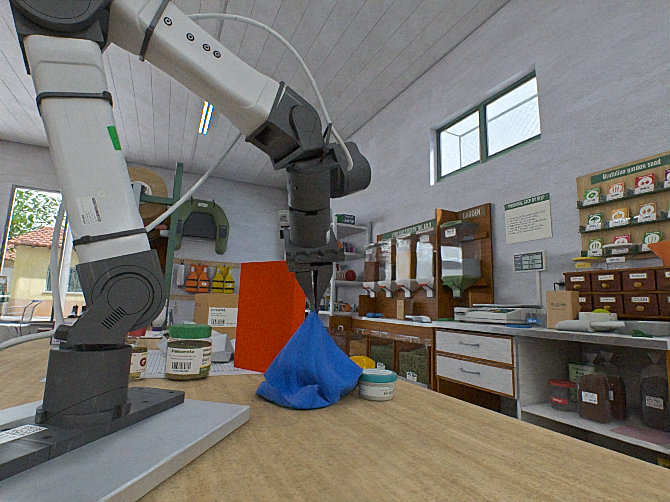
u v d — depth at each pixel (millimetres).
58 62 286
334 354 486
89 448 251
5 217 5329
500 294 2516
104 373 283
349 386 454
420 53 3298
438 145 3418
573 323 1492
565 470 276
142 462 234
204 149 5598
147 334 1157
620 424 1429
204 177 455
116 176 309
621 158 1893
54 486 198
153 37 341
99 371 280
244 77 393
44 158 5650
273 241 7216
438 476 263
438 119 3319
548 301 1713
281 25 3016
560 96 2244
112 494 195
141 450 253
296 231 467
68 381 270
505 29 2694
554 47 2310
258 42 3227
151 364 661
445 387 2192
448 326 2100
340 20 2941
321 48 3280
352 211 4731
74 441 248
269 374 470
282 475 257
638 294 1580
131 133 5112
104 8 320
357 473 264
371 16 2888
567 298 1636
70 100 294
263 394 449
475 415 418
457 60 3156
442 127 3384
